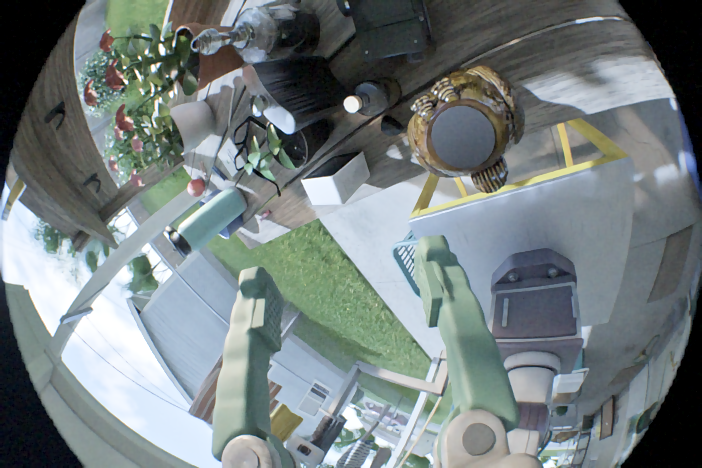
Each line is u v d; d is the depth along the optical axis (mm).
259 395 63
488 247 446
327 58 239
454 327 71
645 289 554
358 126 293
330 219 1866
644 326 597
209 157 565
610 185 204
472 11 127
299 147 296
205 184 710
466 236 461
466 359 58
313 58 222
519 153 810
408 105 239
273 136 265
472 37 148
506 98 88
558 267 323
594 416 1664
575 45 84
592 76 92
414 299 2035
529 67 136
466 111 96
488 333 64
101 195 393
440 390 395
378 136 289
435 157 124
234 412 51
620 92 74
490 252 451
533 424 166
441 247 100
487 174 115
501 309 374
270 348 91
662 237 358
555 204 299
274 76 181
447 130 108
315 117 210
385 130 253
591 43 67
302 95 203
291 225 568
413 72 208
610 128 435
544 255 350
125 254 763
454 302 79
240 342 77
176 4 155
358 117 283
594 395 1442
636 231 528
